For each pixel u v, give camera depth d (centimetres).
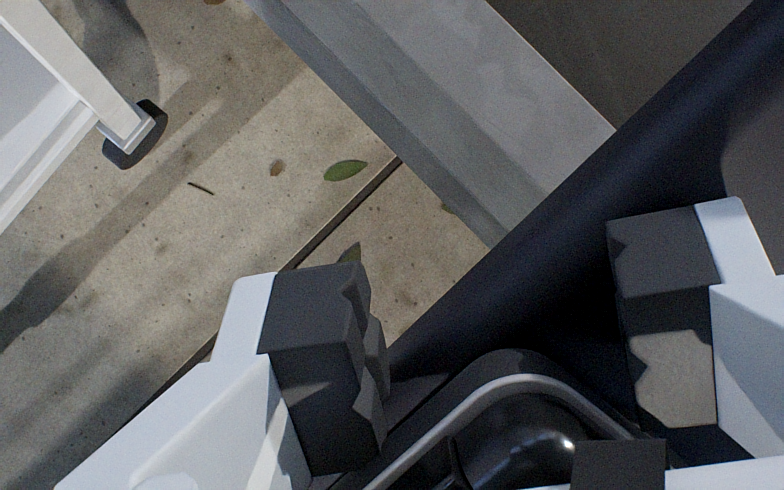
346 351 10.6
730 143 11.5
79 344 103.4
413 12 27.9
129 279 104.3
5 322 103.3
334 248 105.5
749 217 11.8
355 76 35.3
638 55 35.3
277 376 10.8
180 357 103.6
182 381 10.5
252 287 11.7
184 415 10.0
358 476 11.4
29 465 101.8
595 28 35.4
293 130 106.8
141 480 9.4
